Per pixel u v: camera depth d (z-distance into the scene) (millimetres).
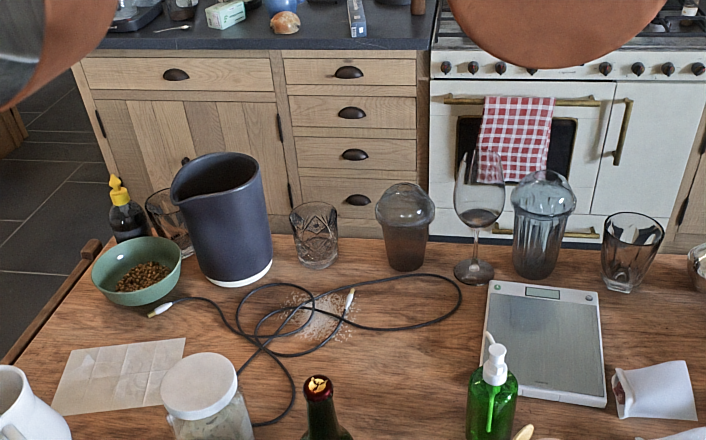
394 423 816
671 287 993
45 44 183
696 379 845
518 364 855
